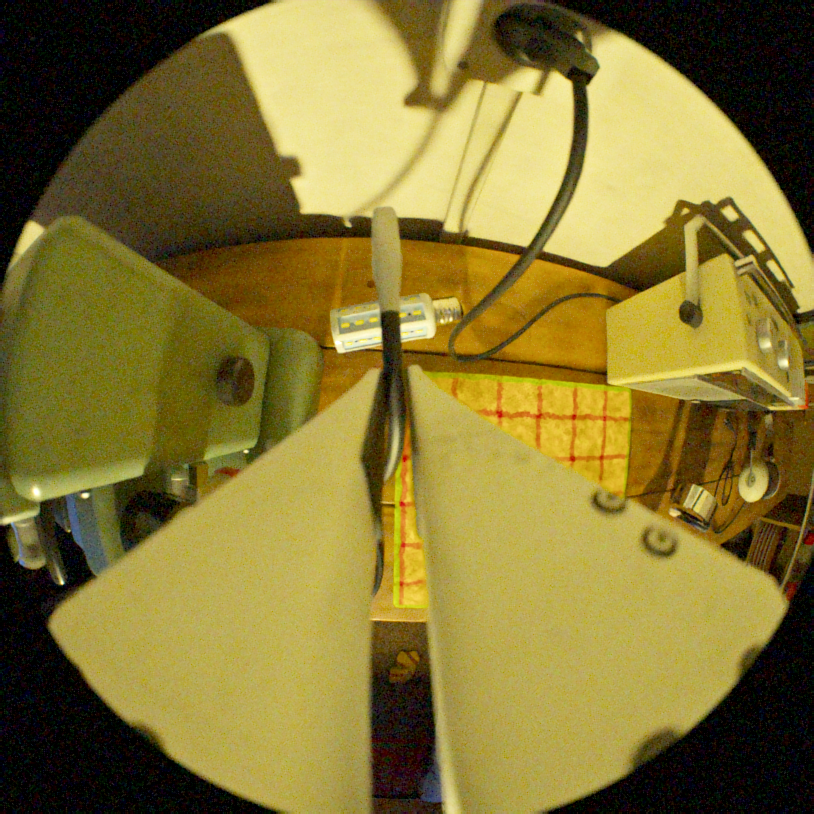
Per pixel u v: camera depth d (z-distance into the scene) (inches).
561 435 10.33
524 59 2.11
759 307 3.91
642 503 10.73
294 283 10.03
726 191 3.11
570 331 10.60
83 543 2.61
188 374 4.22
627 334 9.03
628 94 2.28
